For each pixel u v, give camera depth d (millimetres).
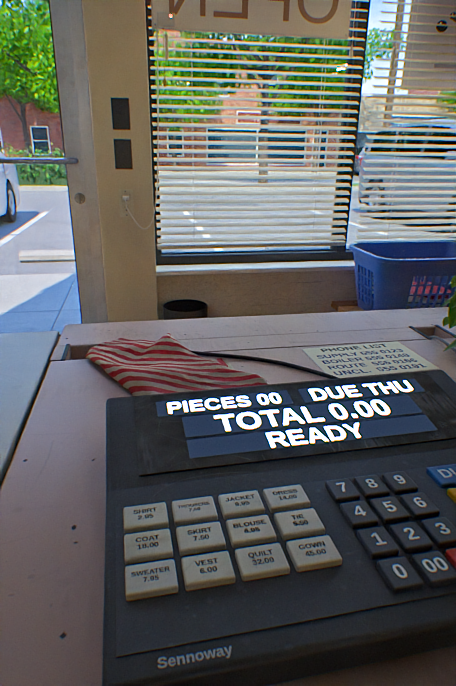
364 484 358
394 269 1982
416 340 727
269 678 243
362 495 353
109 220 2078
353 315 837
